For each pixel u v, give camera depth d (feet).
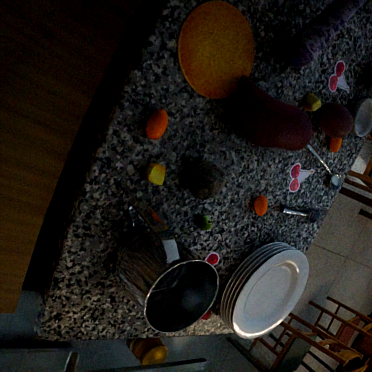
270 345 9.343
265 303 2.201
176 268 1.512
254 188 1.765
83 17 0.959
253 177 1.717
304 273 2.283
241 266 1.934
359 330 9.439
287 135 1.384
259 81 1.415
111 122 1.080
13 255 1.204
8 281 1.236
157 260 1.194
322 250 9.463
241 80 1.301
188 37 1.083
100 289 1.405
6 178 1.054
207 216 1.636
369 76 1.938
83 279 1.319
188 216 1.552
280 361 7.664
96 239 1.273
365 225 10.760
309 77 1.606
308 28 1.282
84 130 2.203
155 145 1.246
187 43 1.093
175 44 1.075
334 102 1.698
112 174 1.184
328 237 9.320
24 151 1.053
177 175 1.391
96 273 1.351
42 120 1.044
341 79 1.777
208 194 1.415
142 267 1.200
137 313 1.633
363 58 1.812
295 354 8.011
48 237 2.126
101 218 1.244
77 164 2.296
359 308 15.112
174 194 1.432
